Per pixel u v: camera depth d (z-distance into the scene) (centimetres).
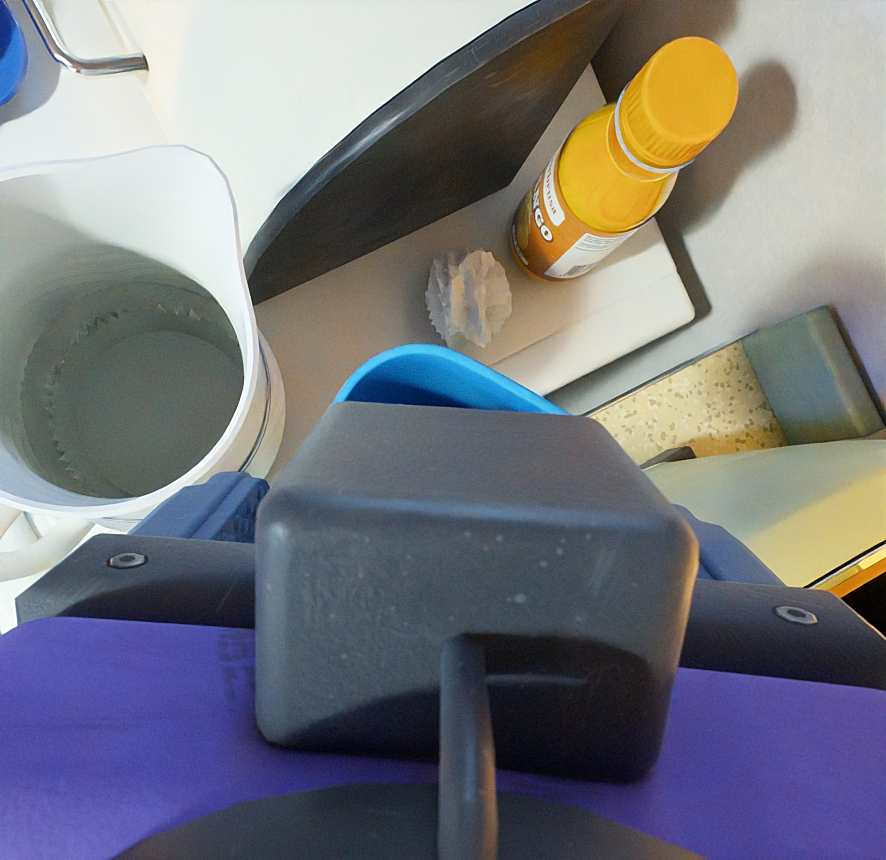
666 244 52.6
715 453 47.1
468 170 39.8
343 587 5.3
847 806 5.7
